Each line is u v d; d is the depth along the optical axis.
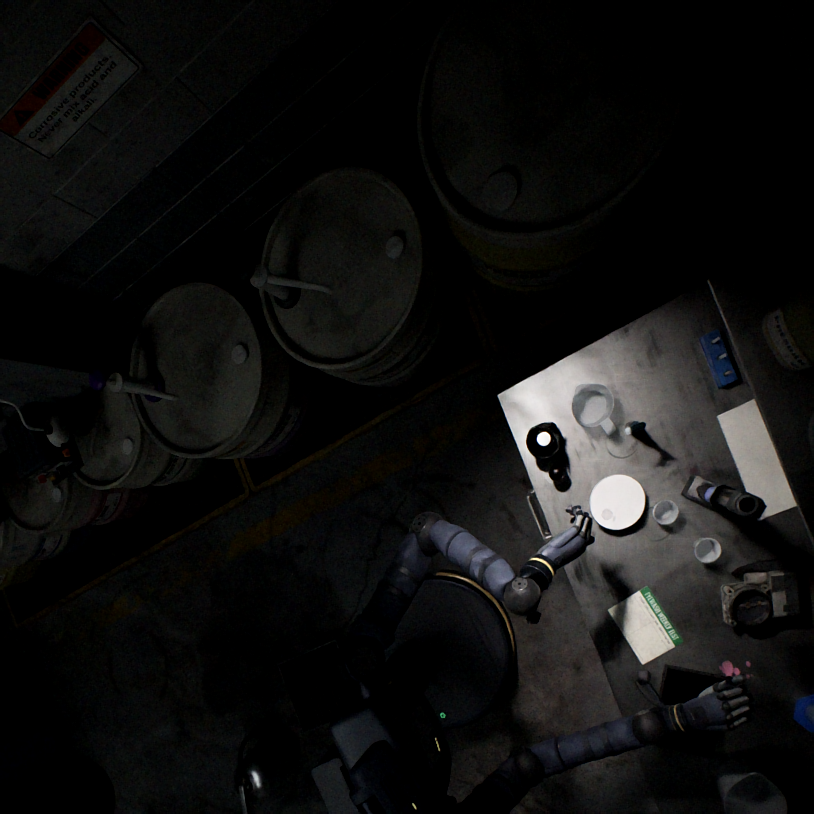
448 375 2.597
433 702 2.676
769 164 1.508
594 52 1.570
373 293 1.988
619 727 1.665
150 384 2.273
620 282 2.320
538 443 1.628
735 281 1.208
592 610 1.823
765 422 1.219
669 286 2.380
